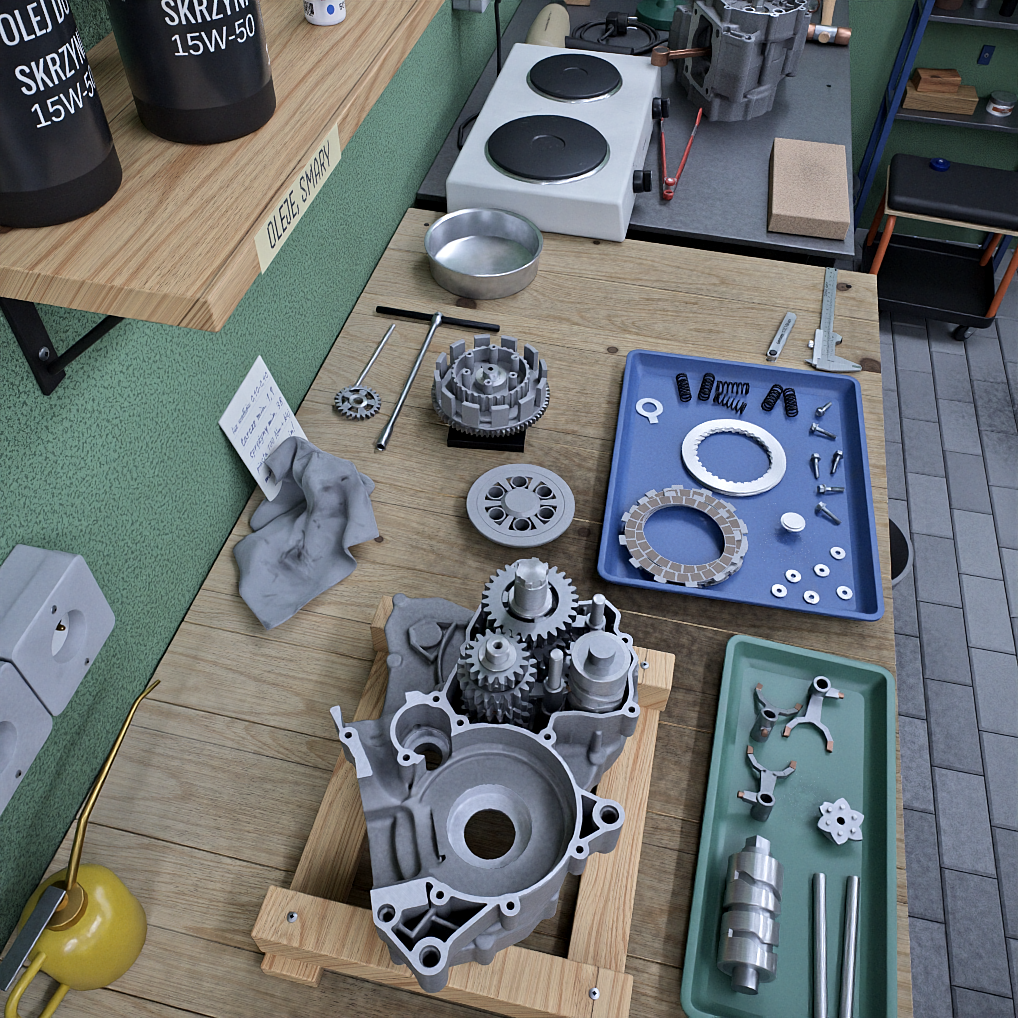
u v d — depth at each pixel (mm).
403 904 611
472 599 954
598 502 1043
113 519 781
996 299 2498
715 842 786
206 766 831
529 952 679
